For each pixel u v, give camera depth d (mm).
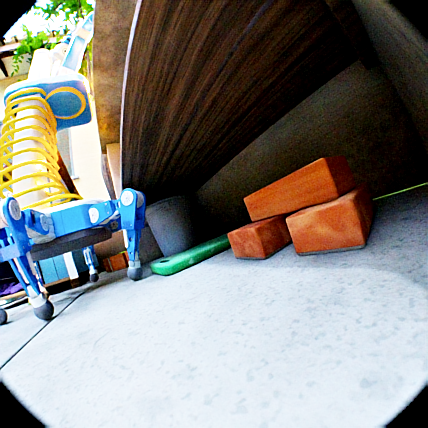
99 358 108
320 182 203
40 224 308
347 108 328
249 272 230
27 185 406
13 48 800
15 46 810
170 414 52
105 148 991
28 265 234
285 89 331
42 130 450
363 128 313
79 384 73
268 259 255
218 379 71
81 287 674
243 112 385
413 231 117
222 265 323
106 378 82
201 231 1142
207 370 80
